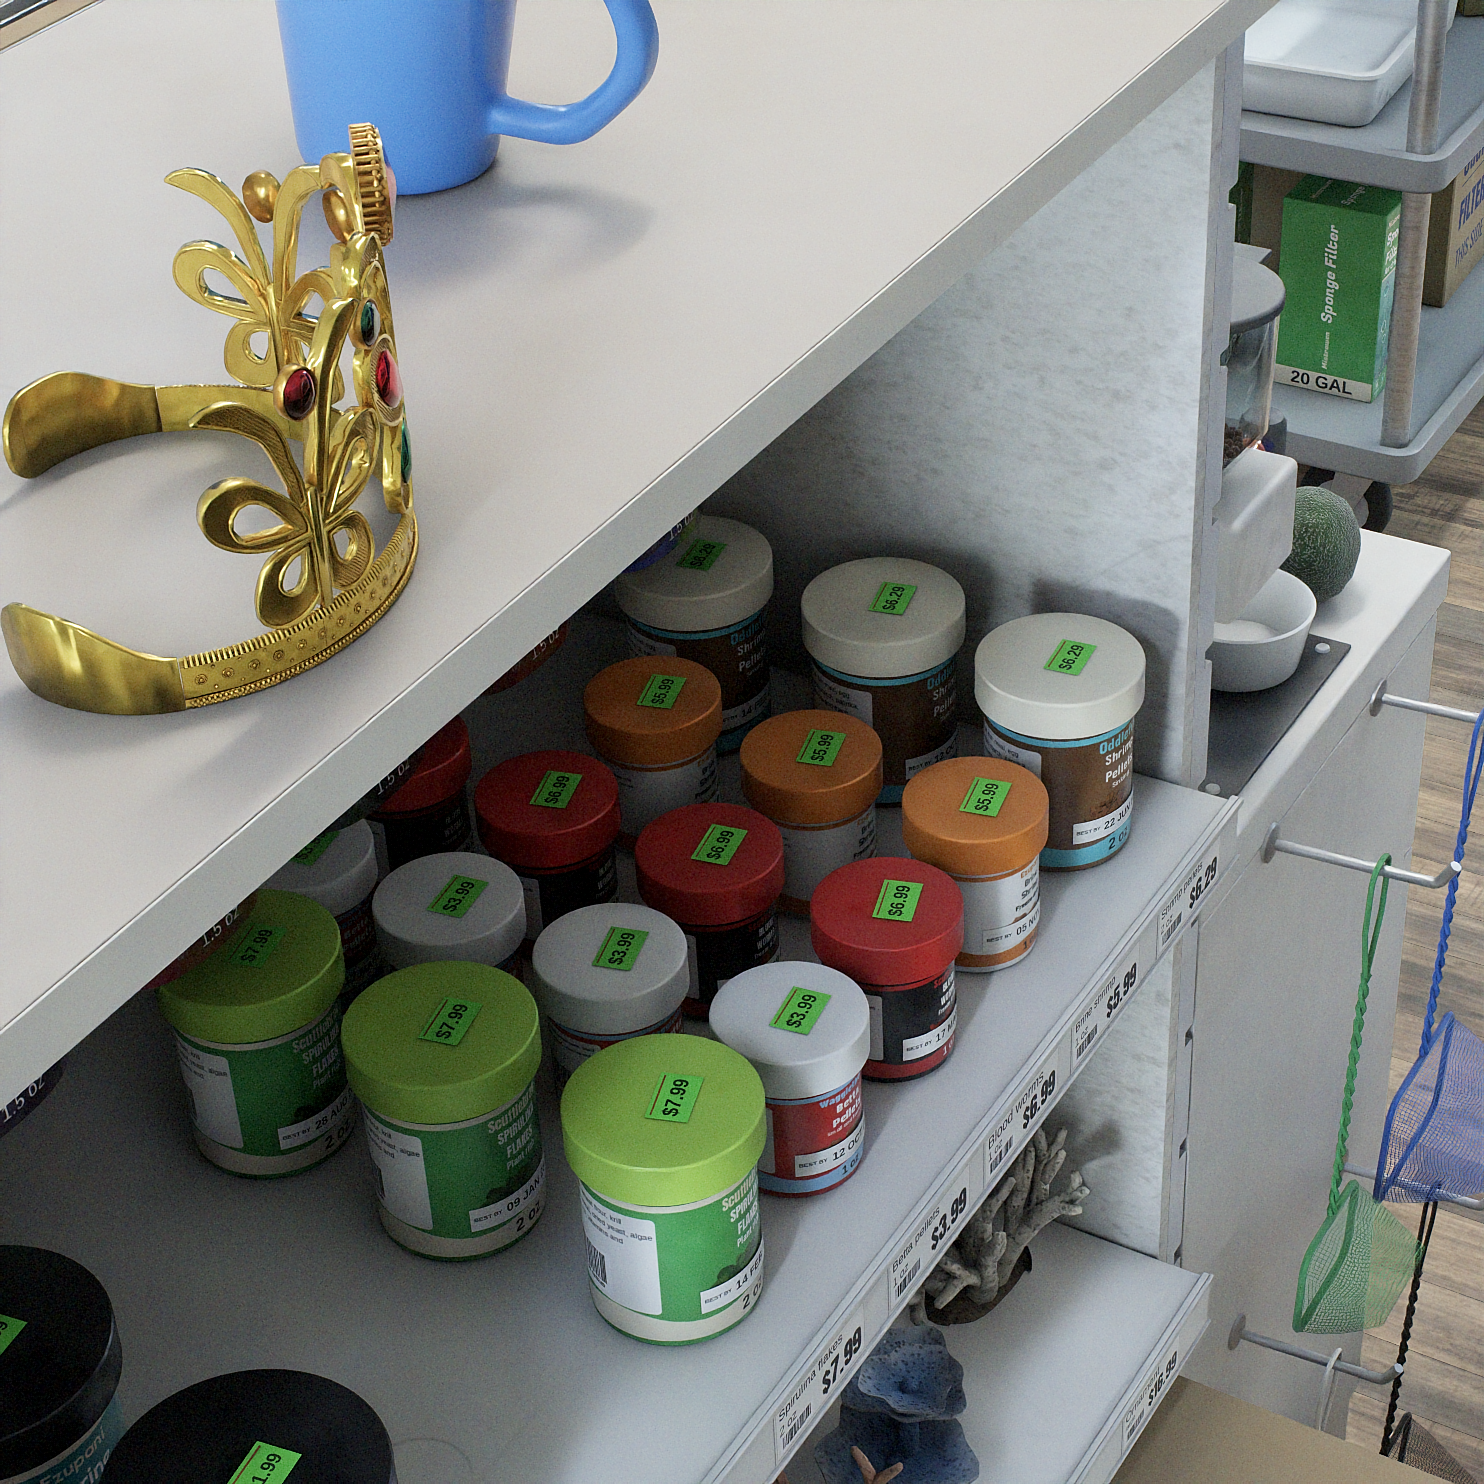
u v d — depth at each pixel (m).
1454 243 3.248
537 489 0.849
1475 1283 2.281
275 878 1.245
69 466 0.872
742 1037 1.149
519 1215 1.161
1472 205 3.275
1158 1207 1.555
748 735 1.315
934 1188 1.180
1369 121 2.911
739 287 0.947
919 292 0.964
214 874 0.717
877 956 1.192
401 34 0.967
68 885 0.706
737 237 0.977
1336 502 1.642
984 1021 1.266
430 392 0.899
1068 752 1.307
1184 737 1.387
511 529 0.831
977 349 1.332
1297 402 3.118
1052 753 1.308
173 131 1.069
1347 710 1.608
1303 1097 1.743
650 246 0.974
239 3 1.169
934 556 1.407
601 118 0.993
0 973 0.680
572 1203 1.187
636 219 0.992
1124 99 1.066
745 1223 1.104
